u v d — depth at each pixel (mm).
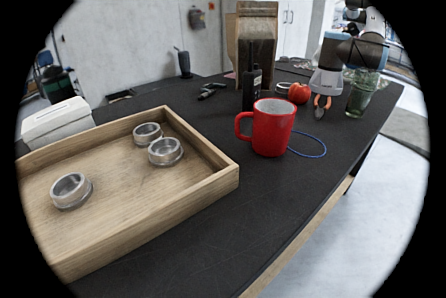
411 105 2573
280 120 311
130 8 1617
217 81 778
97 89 1780
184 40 2134
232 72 889
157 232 236
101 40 1597
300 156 366
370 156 1592
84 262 184
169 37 2006
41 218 250
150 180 319
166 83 2018
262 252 221
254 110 334
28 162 321
